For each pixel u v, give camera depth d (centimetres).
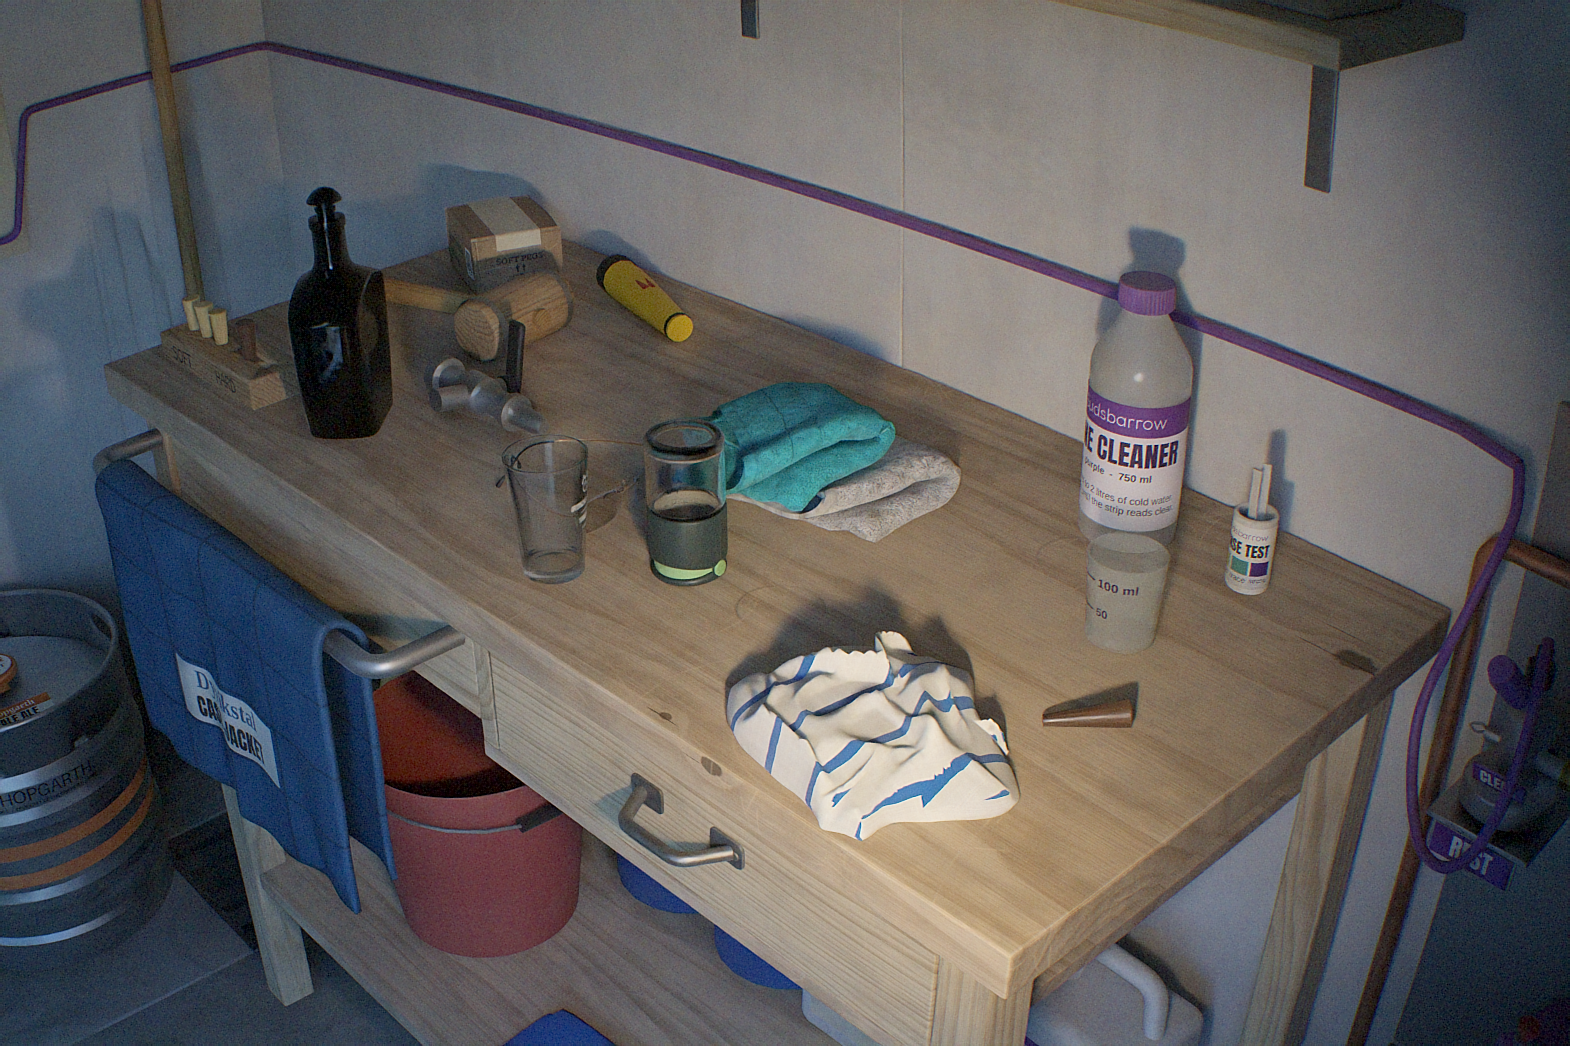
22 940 228.2
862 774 106.6
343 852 153.1
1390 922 134.6
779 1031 182.9
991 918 98.6
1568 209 100.6
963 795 105.7
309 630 141.8
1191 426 137.1
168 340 174.6
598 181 188.7
